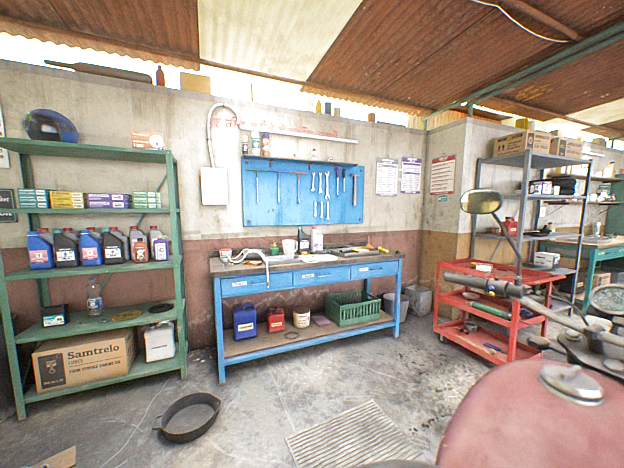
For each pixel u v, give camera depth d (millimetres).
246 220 2247
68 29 1616
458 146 2632
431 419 1491
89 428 1433
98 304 1760
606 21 1659
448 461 424
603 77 2324
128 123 1844
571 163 2709
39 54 1810
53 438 1372
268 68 2106
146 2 1460
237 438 1369
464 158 2589
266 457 1265
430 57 1985
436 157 2885
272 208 2329
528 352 2005
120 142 1838
